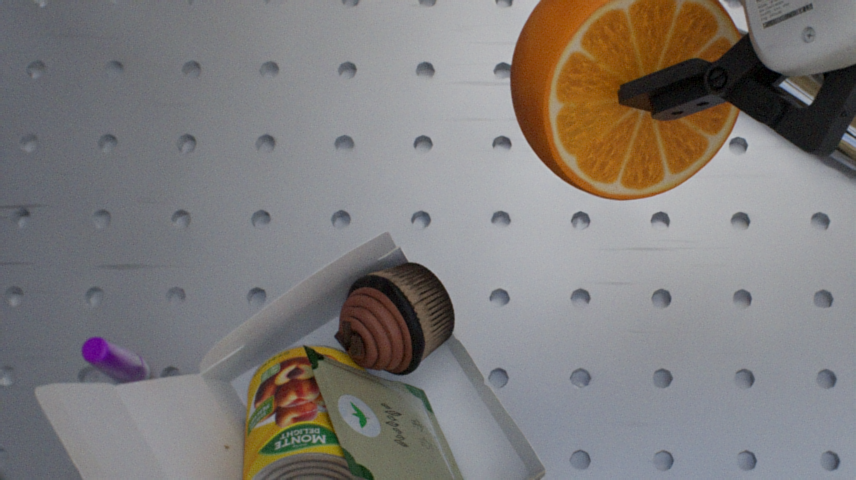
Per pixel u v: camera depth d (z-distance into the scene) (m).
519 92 0.580
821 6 0.498
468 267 0.911
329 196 0.922
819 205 0.921
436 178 0.925
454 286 0.908
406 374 0.853
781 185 0.924
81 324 0.902
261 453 0.774
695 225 0.918
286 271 0.910
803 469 0.881
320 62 0.944
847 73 0.514
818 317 0.903
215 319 0.902
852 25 0.492
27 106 0.936
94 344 0.808
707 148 0.608
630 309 0.904
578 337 0.900
